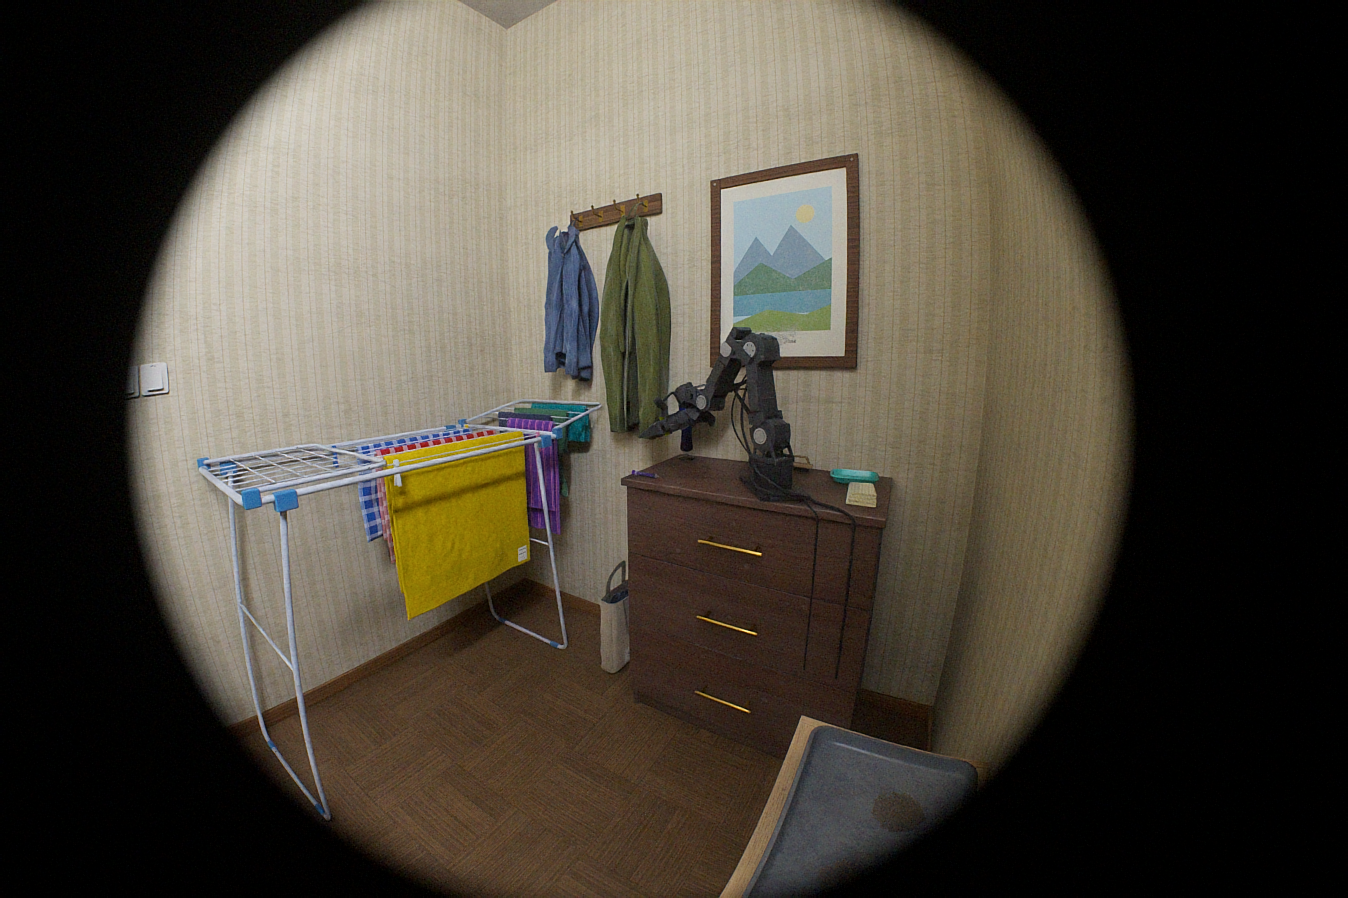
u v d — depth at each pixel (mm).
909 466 1223
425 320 1661
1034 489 604
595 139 1639
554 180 1773
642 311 1443
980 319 1075
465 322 1816
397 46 1402
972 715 734
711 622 1157
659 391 1514
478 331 1875
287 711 1260
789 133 1264
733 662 1186
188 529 1048
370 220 1438
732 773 1142
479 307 1869
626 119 1554
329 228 1326
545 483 1658
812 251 1276
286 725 1227
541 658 1674
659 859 898
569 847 930
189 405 1043
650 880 843
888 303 1196
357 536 1491
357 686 1463
